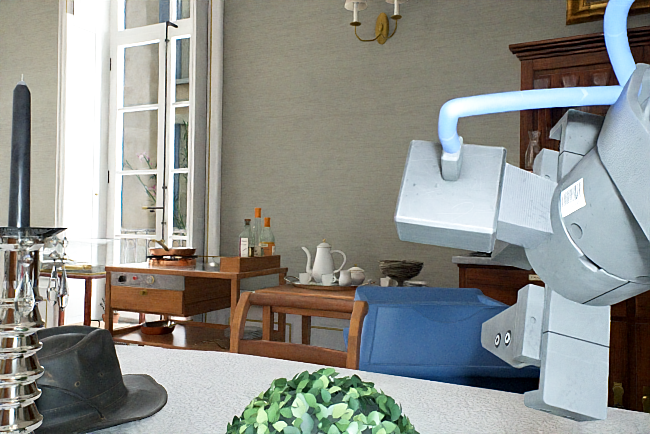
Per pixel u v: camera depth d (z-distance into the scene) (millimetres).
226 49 3460
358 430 396
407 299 1816
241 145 3393
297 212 3210
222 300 3097
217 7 3452
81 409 886
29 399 577
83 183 4053
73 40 3982
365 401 421
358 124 3057
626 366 1976
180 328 3269
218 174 3431
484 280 2193
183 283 2792
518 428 905
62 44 4062
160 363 1279
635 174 171
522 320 255
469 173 233
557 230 224
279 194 3266
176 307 2802
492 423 924
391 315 1458
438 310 1468
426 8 2908
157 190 4045
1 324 567
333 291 2547
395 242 2946
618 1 181
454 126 203
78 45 4018
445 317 1465
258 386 1108
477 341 1447
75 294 3998
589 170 201
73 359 883
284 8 3284
